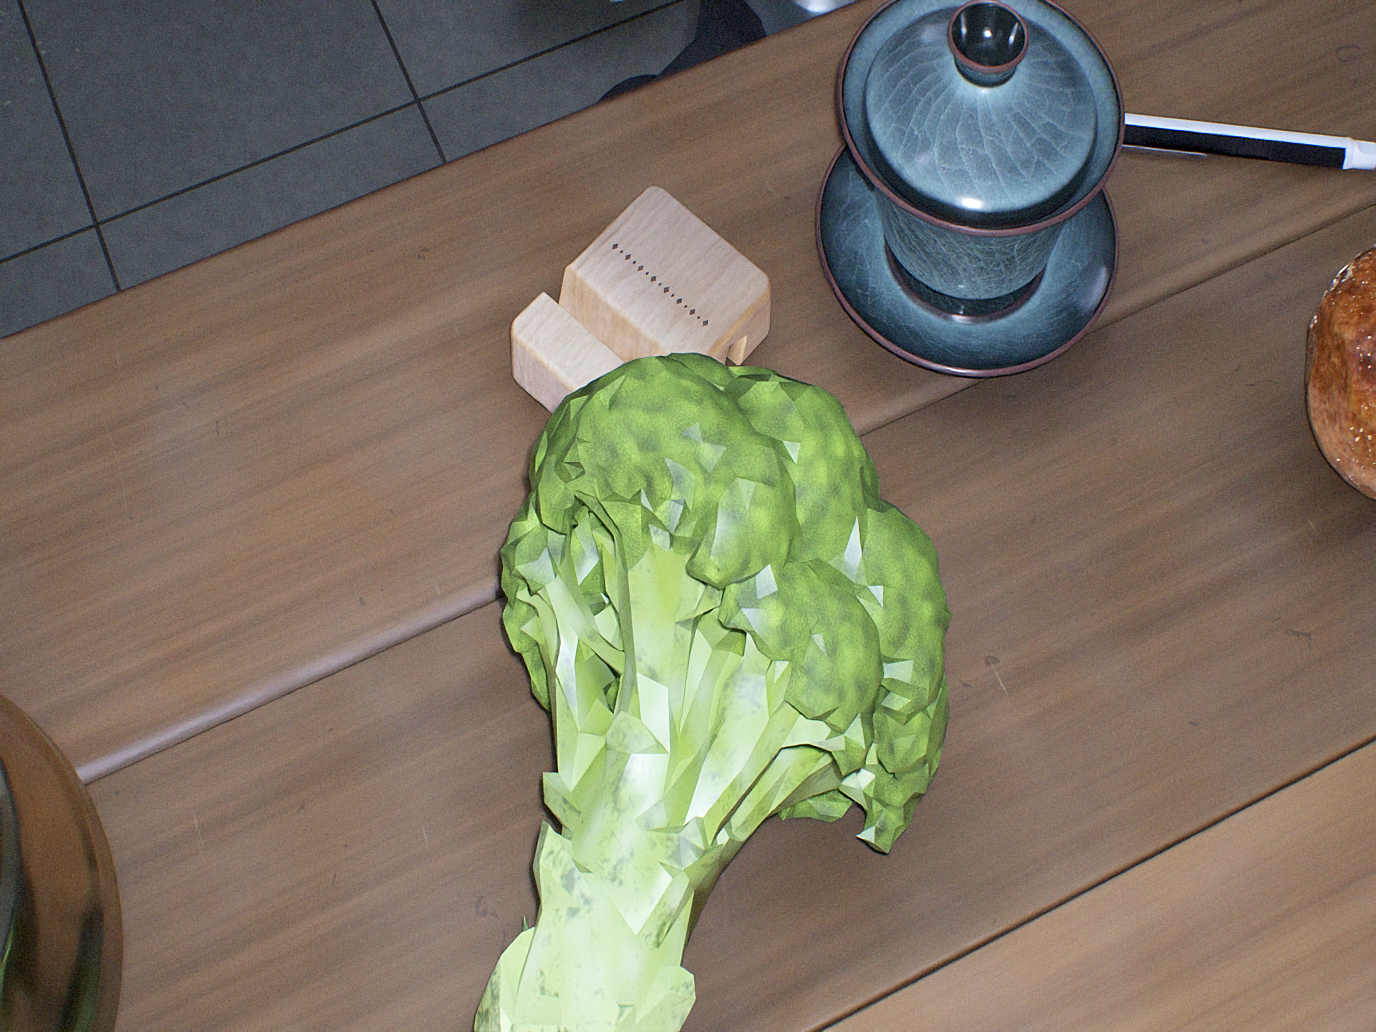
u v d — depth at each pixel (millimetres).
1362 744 845
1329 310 865
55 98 2338
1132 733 844
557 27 2402
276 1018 782
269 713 839
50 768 809
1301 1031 788
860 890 810
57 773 810
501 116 2340
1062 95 891
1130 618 868
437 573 870
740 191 966
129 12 2398
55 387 908
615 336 911
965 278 900
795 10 1265
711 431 712
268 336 923
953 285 905
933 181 876
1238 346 932
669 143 978
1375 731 847
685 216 931
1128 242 957
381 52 2379
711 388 725
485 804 823
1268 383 923
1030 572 877
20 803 774
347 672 849
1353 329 856
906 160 881
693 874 732
